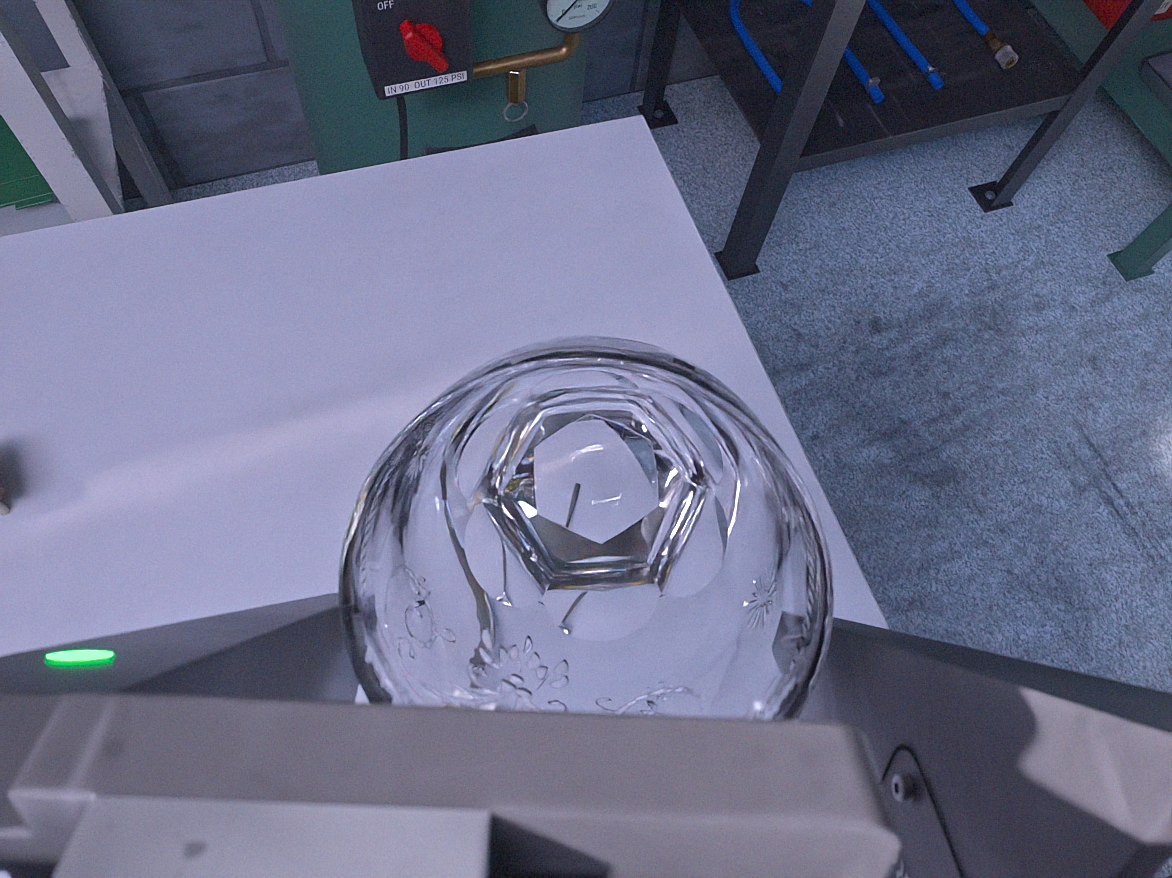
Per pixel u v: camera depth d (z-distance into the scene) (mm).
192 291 451
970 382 1322
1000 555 1196
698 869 53
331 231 473
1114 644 1148
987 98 1246
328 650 125
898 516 1213
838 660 130
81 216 917
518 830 50
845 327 1354
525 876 53
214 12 1158
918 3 1333
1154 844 65
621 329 456
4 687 61
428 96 786
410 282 461
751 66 1247
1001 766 85
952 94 1245
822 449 1254
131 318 441
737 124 1539
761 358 1319
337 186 488
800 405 1285
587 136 517
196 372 429
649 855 52
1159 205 1511
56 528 389
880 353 1336
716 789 51
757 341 1332
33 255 455
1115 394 1327
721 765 52
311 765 51
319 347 440
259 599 380
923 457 1258
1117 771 68
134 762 50
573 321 456
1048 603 1169
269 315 447
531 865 52
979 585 1174
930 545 1197
